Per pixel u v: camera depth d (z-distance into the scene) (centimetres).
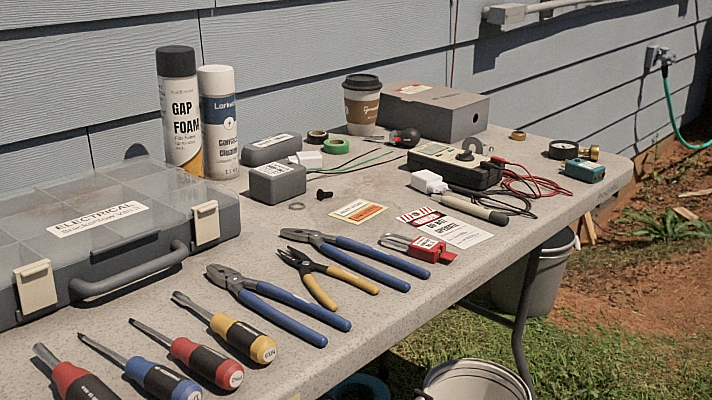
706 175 365.0
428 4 186.4
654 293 252.2
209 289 91.6
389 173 132.7
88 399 66.1
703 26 380.7
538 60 243.1
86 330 82.5
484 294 233.9
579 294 241.3
